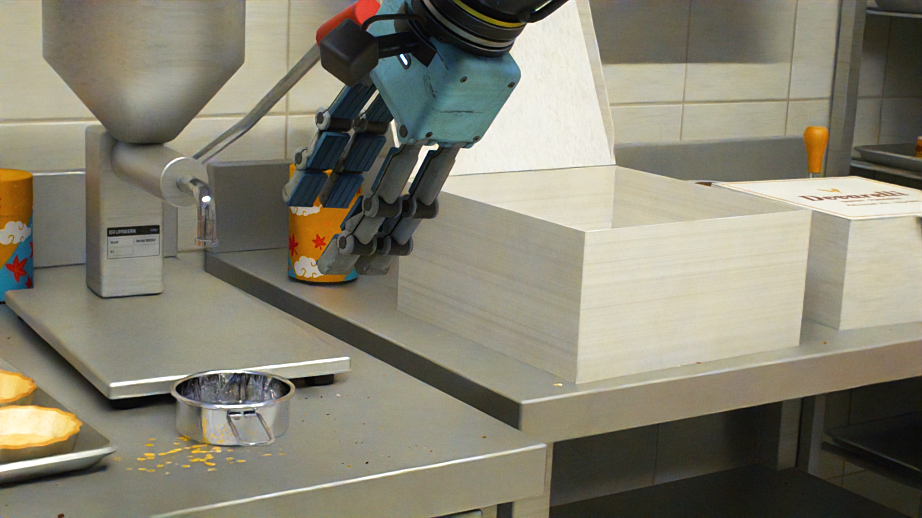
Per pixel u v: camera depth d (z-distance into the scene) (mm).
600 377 1239
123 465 992
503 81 840
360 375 1220
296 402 1142
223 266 1624
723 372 1288
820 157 1807
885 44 2212
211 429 1034
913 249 1467
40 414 1022
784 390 1336
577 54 1572
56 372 1189
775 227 1328
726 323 1315
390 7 862
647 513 1973
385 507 1005
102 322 1253
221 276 1630
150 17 1184
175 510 920
